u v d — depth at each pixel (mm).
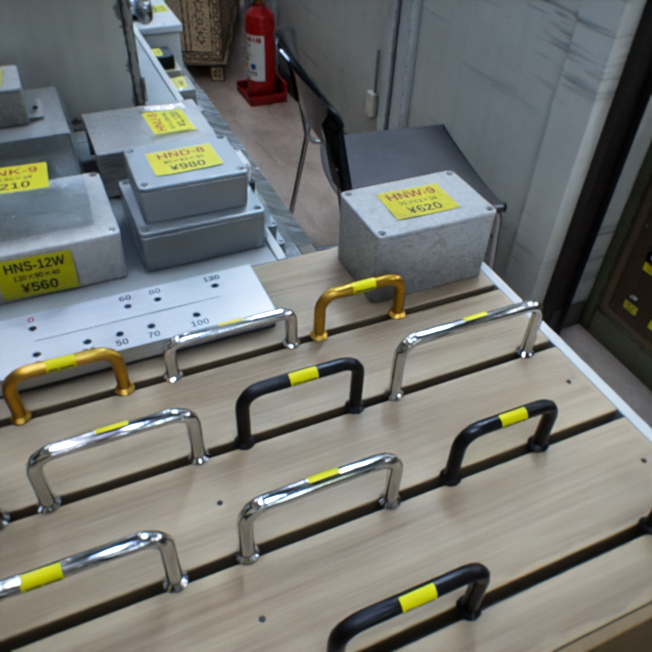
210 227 482
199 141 506
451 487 356
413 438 380
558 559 328
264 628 297
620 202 1691
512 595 331
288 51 1429
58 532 328
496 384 414
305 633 296
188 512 339
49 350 402
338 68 2596
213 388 403
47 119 529
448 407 399
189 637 293
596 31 1372
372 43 2296
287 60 1402
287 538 336
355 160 1769
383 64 2192
